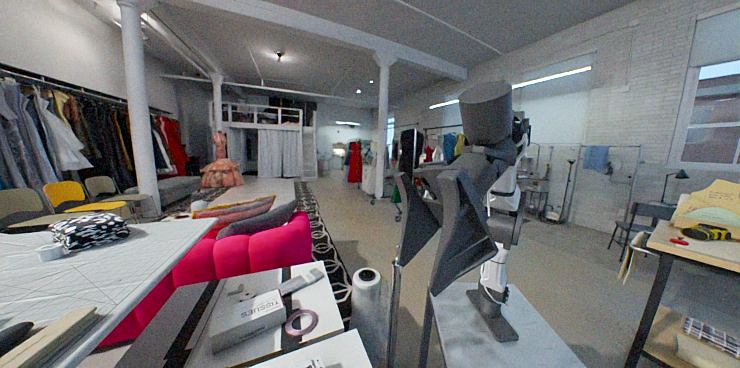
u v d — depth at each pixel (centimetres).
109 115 342.8
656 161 265.3
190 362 51.3
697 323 102.8
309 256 162.5
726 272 73.3
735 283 178.1
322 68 632.4
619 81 297.0
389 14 360.0
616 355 110.4
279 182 686.3
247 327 59.9
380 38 442.2
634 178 261.8
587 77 337.4
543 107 409.2
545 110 406.0
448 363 42.4
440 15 354.4
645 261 222.6
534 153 427.5
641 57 273.0
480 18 353.4
